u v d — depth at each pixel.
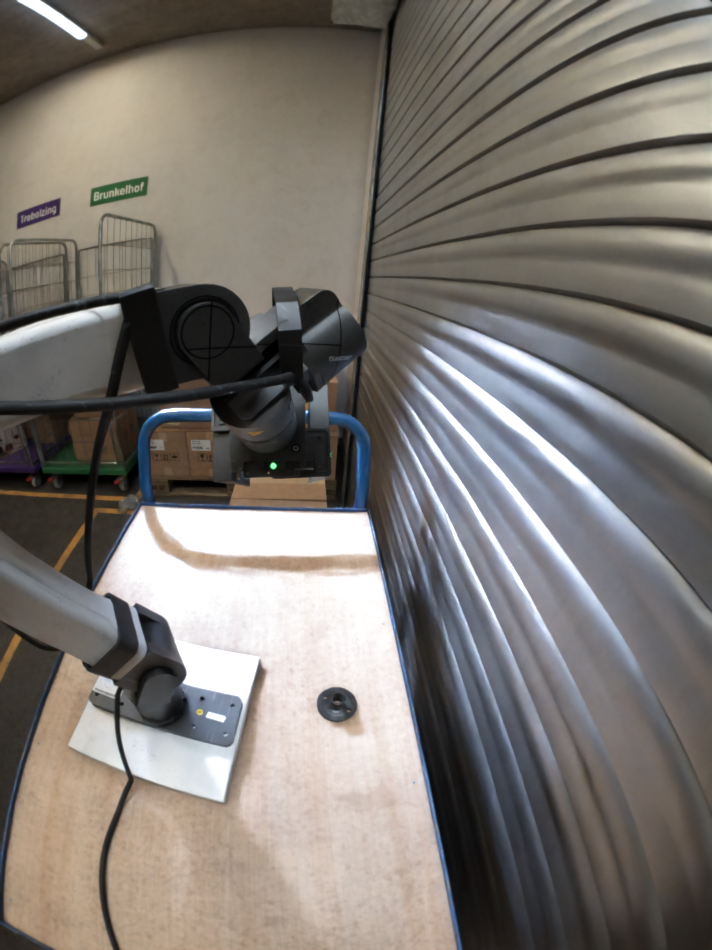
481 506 0.497
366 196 1.942
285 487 1.565
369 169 1.822
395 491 0.995
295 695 0.428
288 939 0.150
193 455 2.093
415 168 0.740
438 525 0.669
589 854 0.158
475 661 0.473
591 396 0.277
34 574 0.211
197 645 0.475
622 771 0.175
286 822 0.279
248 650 0.481
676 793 0.115
